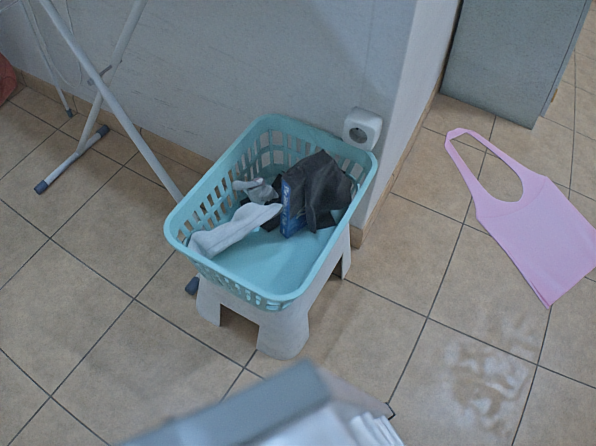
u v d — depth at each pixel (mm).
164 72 1228
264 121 1044
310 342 1049
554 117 1570
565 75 1761
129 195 1379
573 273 1105
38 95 1735
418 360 995
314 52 917
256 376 995
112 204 1356
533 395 888
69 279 1178
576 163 1401
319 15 854
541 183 1346
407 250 1214
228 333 1073
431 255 1198
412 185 1372
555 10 1218
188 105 1261
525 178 1364
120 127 1534
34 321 1087
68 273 1191
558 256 1150
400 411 912
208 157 1366
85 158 1490
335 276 1172
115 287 1164
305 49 925
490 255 1182
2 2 1498
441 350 1007
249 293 823
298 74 977
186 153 1402
